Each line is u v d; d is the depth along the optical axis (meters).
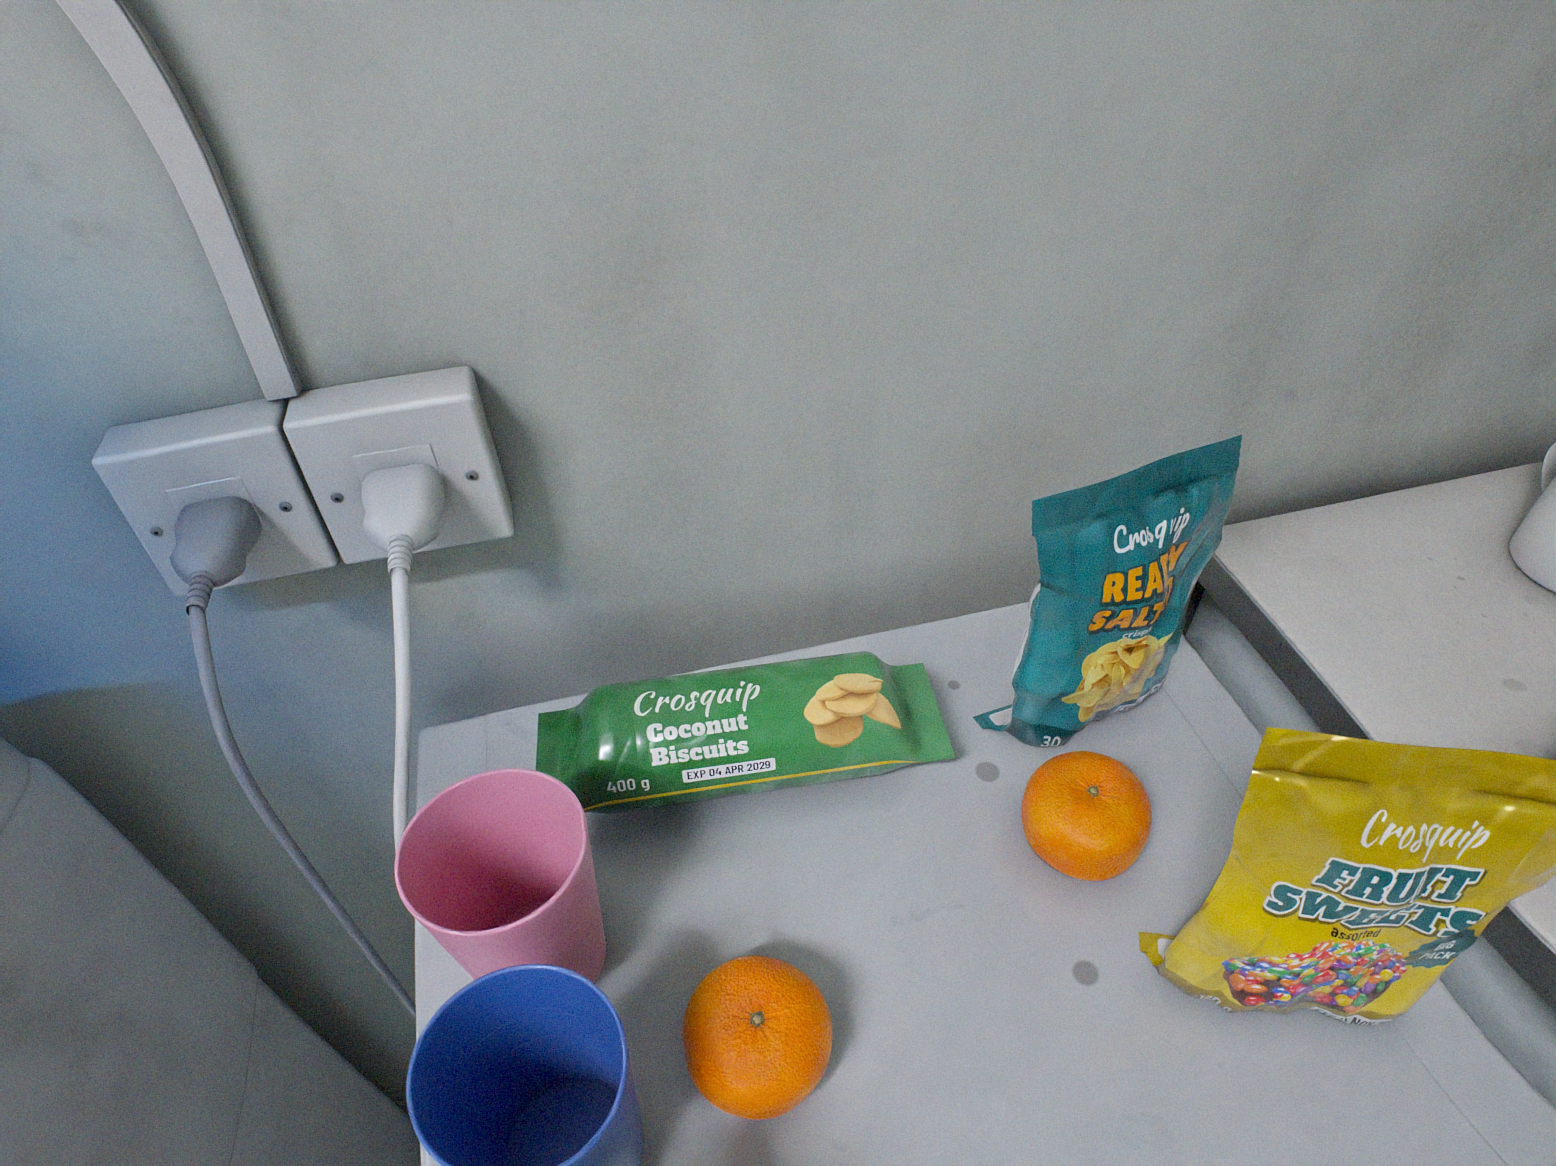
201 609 0.367
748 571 0.564
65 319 0.359
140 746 0.525
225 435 0.385
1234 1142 0.358
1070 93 0.413
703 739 0.437
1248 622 0.596
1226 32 0.410
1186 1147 0.357
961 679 0.542
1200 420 0.583
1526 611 0.576
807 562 0.573
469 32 0.332
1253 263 0.508
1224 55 0.417
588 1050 0.354
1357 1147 0.355
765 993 0.360
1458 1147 0.358
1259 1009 0.390
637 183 0.390
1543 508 0.583
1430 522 0.643
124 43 0.302
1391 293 0.552
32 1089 0.409
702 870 0.452
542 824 0.397
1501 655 0.548
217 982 0.555
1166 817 0.473
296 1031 0.651
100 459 0.374
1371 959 0.348
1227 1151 0.355
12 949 0.404
